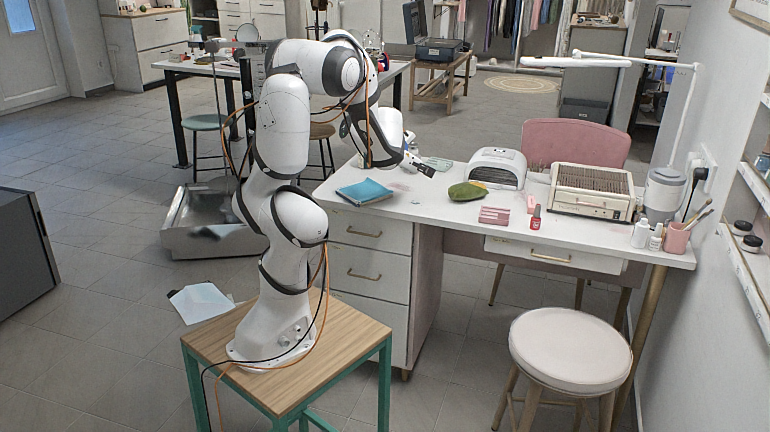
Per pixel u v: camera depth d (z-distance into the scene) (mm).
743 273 976
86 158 4147
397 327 1937
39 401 1970
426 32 5700
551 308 1668
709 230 1469
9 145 4366
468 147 4574
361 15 8245
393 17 8131
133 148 4369
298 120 1087
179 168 4008
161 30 6022
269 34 6715
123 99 5691
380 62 3590
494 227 1634
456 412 1970
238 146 4466
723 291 1279
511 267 2872
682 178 1582
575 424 1843
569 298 2629
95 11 5643
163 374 2108
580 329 1570
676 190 1581
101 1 5608
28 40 5211
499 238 1655
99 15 5698
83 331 2327
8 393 2001
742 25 1494
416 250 1793
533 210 1710
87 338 2287
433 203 1776
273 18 6608
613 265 1573
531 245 1630
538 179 1981
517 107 5759
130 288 2621
